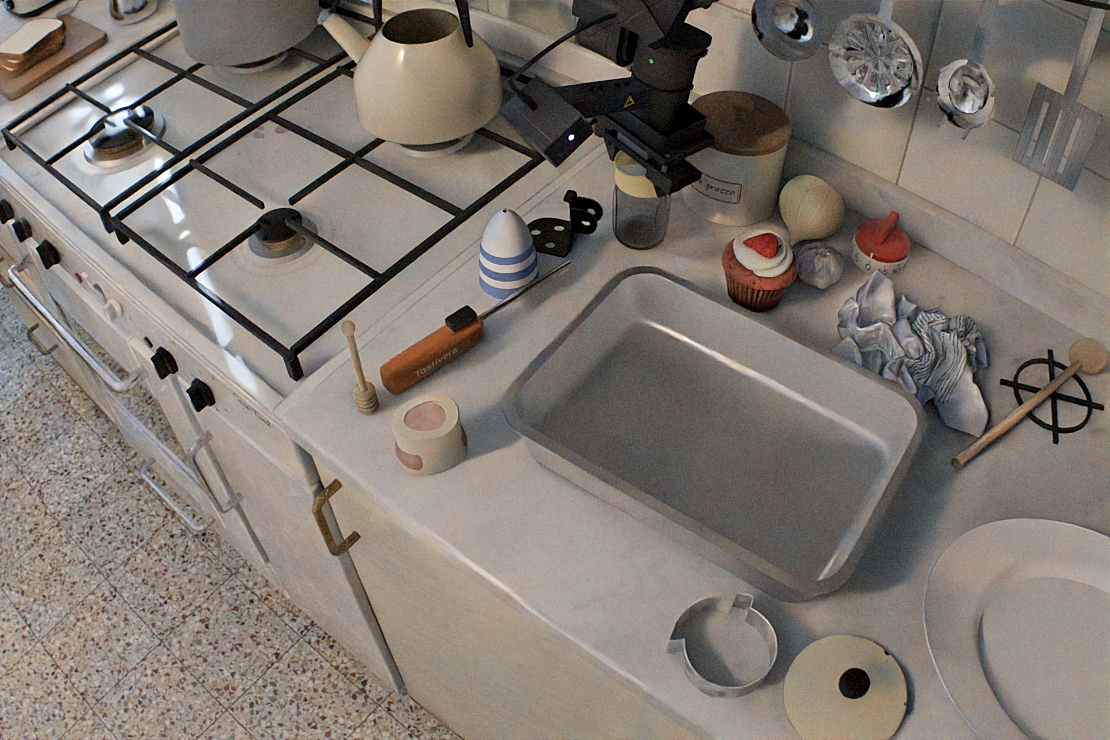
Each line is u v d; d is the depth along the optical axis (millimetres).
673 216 995
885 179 963
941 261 949
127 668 1545
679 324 870
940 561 687
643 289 865
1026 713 613
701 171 945
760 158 909
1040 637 655
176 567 1689
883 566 717
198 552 1712
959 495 757
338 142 1142
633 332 883
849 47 816
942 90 775
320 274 985
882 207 967
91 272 1046
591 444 801
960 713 602
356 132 1154
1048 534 698
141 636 1590
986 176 871
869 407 783
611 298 843
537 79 769
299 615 1629
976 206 903
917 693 643
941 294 916
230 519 1355
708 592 710
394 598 1044
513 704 1012
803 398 824
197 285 924
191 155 1142
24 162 1166
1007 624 665
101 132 1152
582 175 1043
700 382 843
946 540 729
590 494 772
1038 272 871
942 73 759
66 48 1305
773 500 759
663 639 685
